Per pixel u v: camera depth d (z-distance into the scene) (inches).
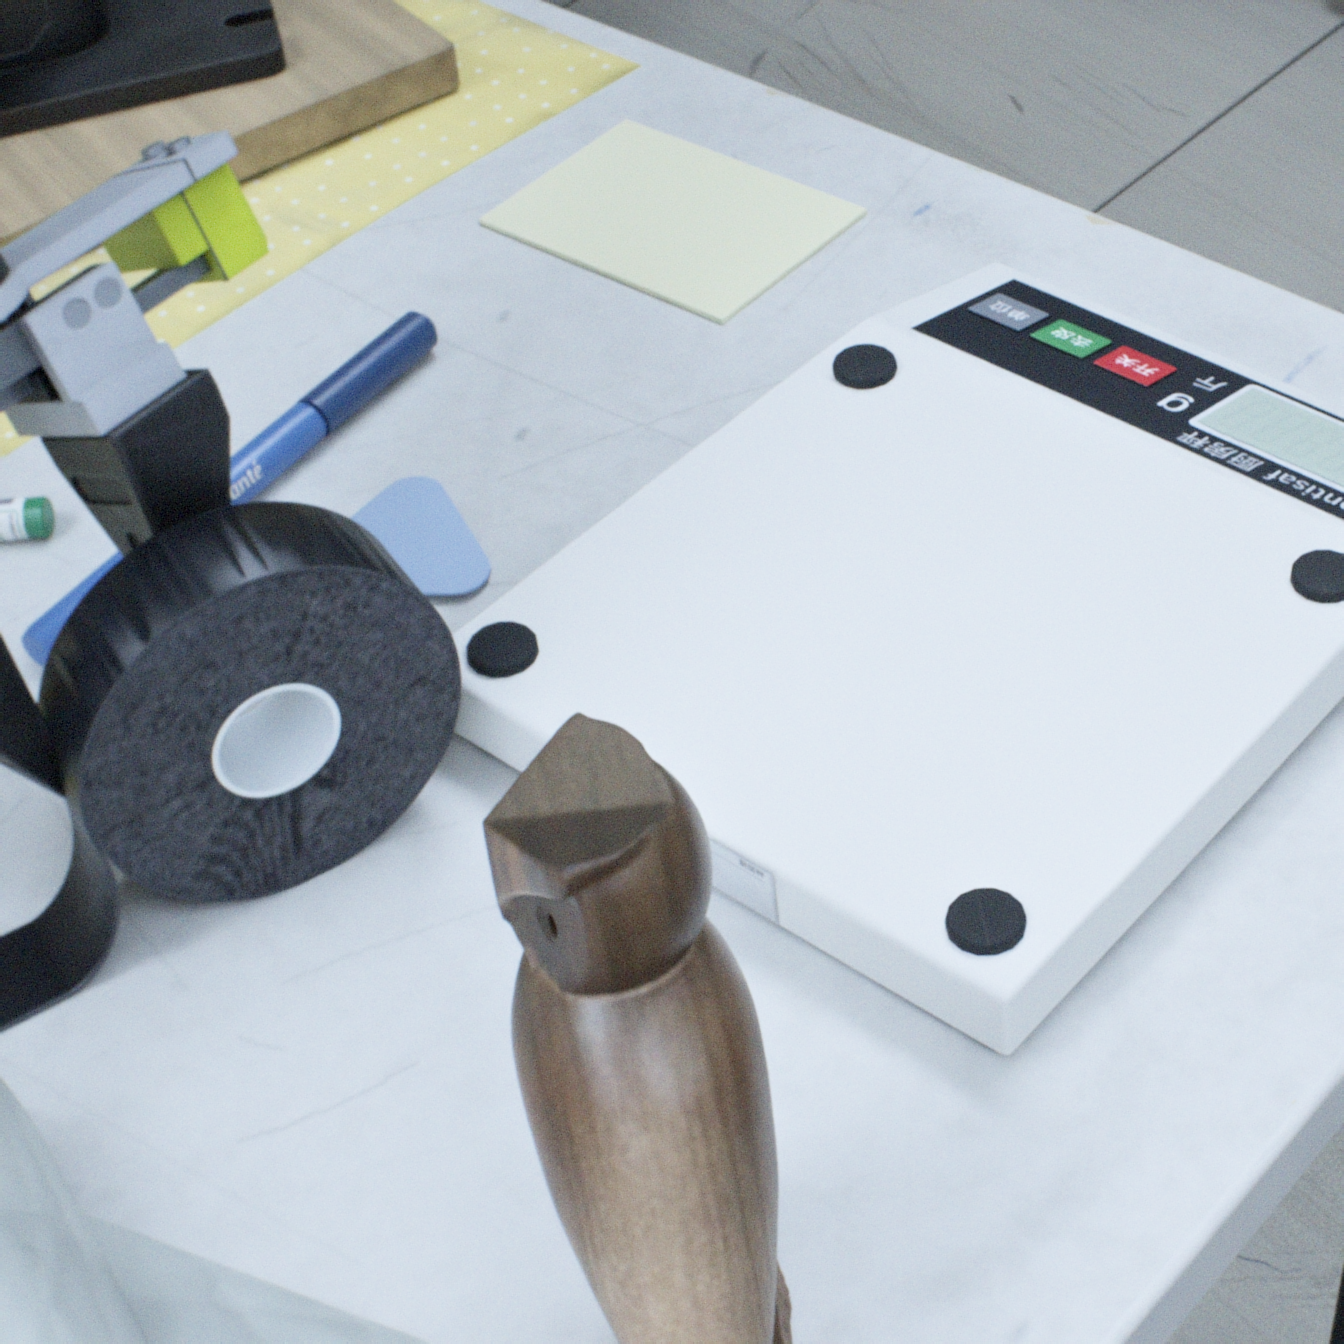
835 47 88.27
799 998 20.06
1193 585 22.15
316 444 25.03
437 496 24.17
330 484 24.58
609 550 22.49
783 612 21.91
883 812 20.25
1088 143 83.68
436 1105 19.28
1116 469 23.27
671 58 30.32
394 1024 19.84
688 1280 15.29
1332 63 87.56
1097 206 81.03
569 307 26.64
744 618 21.85
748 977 20.21
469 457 24.86
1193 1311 52.20
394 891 20.83
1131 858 19.90
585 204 27.91
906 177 28.38
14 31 28.05
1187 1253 18.40
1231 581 22.19
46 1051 19.60
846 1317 17.98
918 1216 18.60
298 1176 18.79
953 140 83.82
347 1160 18.91
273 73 28.70
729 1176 15.26
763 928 20.57
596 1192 15.13
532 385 25.68
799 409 23.91
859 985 20.15
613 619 21.85
